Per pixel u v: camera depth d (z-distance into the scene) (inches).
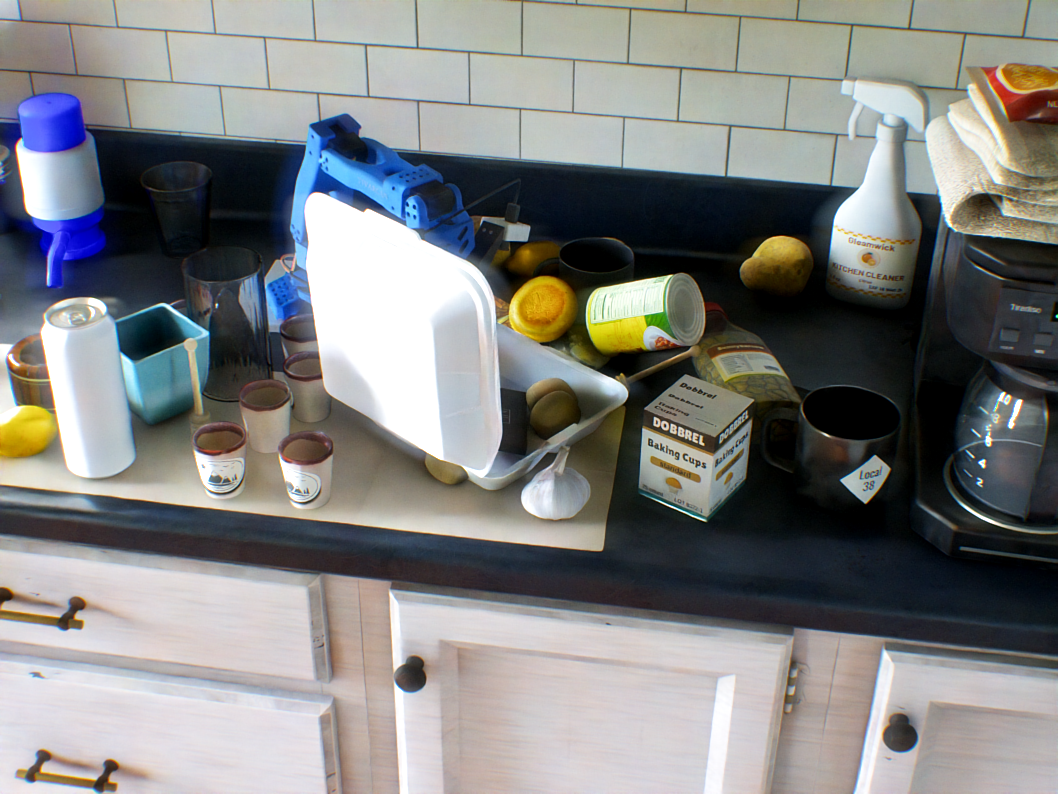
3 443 53.37
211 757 58.19
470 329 47.39
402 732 55.78
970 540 49.58
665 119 66.99
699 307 60.03
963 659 49.84
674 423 50.92
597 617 51.29
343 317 50.67
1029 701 50.02
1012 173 44.18
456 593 52.11
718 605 49.38
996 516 49.76
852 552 50.72
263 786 58.63
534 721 54.74
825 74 64.63
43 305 64.55
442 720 55.04
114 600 54.34
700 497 51.70
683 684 52.56
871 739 52.32
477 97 67.81
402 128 69.27
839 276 65.27
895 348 62.48
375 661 54.97
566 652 52.14
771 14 63.56
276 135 70.50
